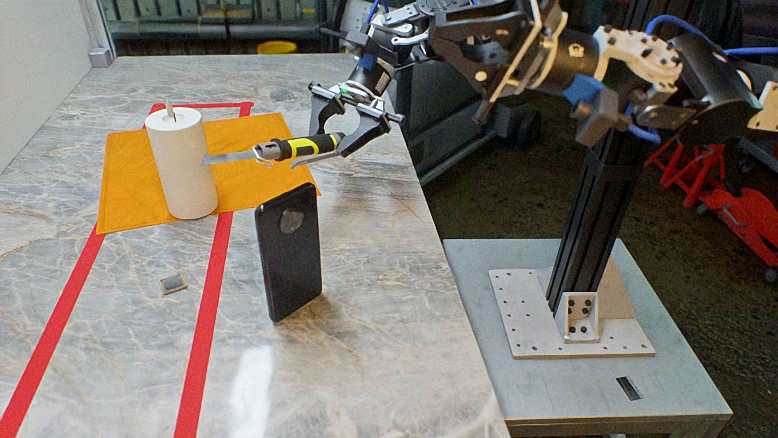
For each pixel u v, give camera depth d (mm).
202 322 632
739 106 473
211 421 527
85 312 638
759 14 510
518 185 2240
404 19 759
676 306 1680
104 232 763
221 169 915
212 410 537
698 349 1539
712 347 1549
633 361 897
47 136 991
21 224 773
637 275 1077
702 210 2066
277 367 583
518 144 2441
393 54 779
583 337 913
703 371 885
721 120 488
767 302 1712
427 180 2015
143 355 589
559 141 2583
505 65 441
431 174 2027
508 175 2303
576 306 925
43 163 913
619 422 823
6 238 746
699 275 1809
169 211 801
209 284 685
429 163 2002
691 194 2133
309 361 591
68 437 508
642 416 813
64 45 1139
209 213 806
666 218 2079
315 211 594
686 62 494
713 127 496
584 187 825
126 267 706
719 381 1450
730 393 1420
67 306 645
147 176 889
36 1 1032
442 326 640
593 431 835
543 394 837
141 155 944
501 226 1998
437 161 2048
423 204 851
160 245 745
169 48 3191
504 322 945
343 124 1076
